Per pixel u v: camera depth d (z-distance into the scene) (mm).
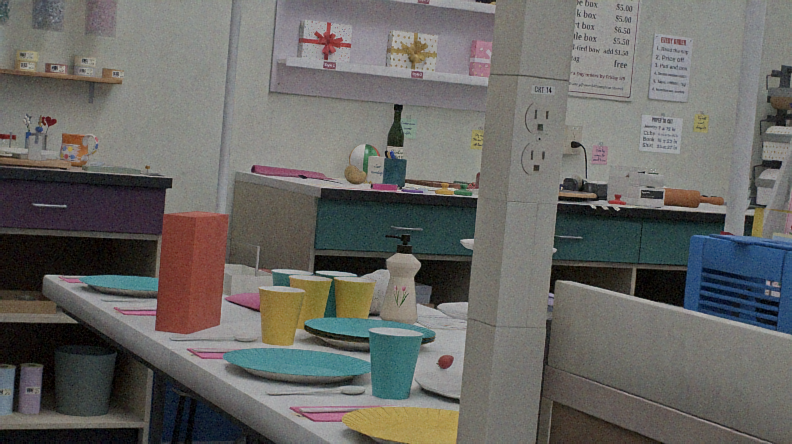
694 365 1238
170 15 5161
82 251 5092
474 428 1425
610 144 6030
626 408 1320
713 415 1212
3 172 4369
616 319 1343
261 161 5364
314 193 4660
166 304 2484
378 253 4777
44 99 4995
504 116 1403
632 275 5229
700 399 1228
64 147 4778
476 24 5688
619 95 6018
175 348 2334
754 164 6370
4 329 4998
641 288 6154
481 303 1425
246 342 2450
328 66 5338
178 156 5223
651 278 6165
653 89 6090
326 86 5436
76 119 5050
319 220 4651
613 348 1345
